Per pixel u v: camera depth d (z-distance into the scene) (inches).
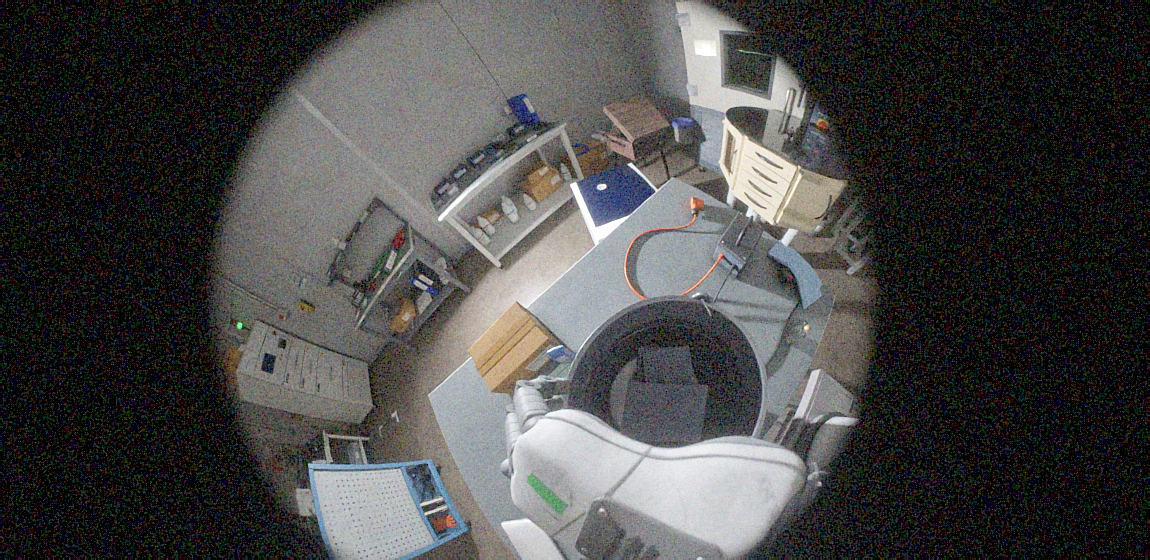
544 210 69.84
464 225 78.27
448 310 79.11
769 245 14.76
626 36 40.52
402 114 38.57
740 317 14.65
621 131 48.38
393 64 24.20
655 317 12.04
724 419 8.67
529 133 51.73
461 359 66.28
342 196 43.13
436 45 25.96
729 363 9.51
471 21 23.30
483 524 37.03
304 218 36.46
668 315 11.68
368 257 63.00
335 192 40.48
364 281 60.35
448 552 32.55
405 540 19.35
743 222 14.64
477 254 85.54
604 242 25.11
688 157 61.09
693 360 14.63
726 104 24.54
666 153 66.75
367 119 32.61
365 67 19.77
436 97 40.45
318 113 20.18
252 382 21.97
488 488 17.53
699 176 55.64
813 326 9.25
